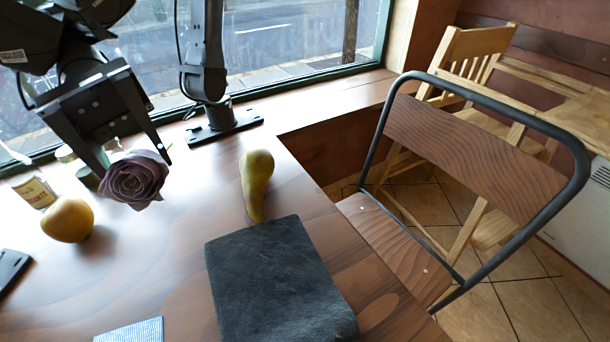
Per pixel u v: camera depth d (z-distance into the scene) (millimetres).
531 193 385
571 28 654
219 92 464
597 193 671
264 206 365
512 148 400
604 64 604
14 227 346
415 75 519
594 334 723
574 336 730
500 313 830
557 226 815
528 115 361
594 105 511
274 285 265
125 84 217
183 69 426
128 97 220
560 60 713
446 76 649
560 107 504
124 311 253
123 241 325
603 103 519
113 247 318
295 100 889
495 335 777
